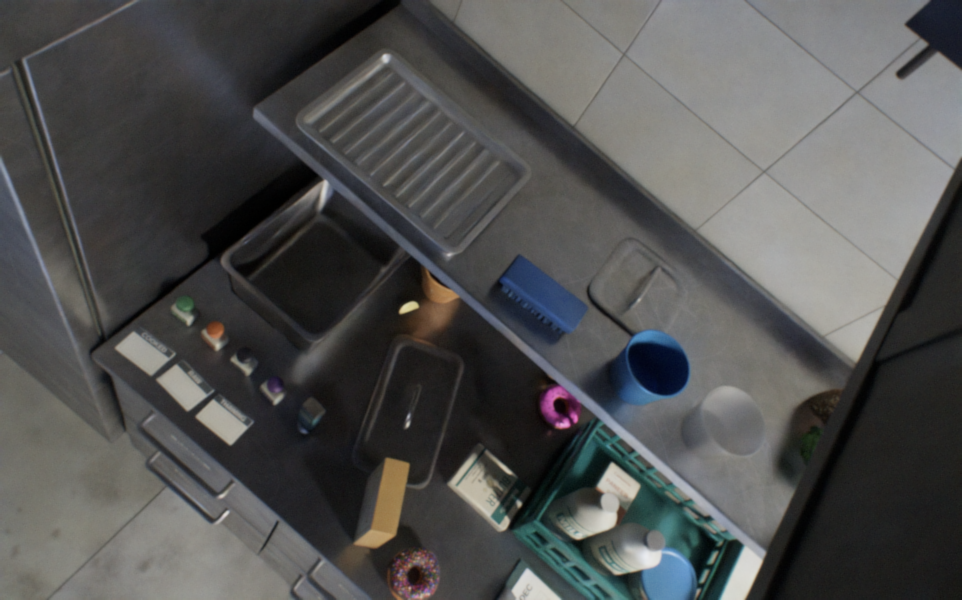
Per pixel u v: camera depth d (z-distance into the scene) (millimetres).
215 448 1529
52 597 2065
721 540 1748
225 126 1332
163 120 1161
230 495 1755
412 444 1657
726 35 1153
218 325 1560
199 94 1191
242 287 1597
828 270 1322
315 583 1576
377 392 1677
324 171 1289
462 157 1379
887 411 269
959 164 380
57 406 2253
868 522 232
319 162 1285
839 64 1086
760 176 1277
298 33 1311
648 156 1387
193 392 1557
